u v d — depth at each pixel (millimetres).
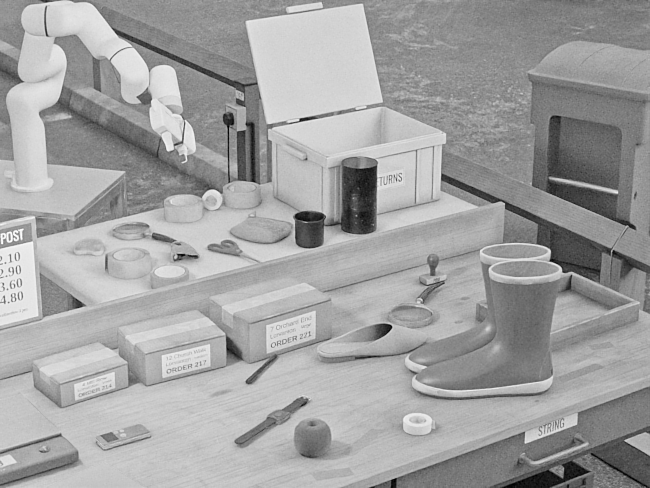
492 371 3089
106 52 4068
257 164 6163
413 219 4324
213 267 4000
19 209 4346
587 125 5712
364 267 3650
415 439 2950
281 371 3221
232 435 2965
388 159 4313
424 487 2956
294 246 4136
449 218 3757
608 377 3193
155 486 2787
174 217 4297
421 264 3751
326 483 2798
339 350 3259
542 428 3098
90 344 3205
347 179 4153
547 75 5618
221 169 6676
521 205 5238
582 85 5538
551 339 3297
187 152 4111
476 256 3810
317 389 3145
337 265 3601
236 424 3006
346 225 4204
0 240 3087
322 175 4234
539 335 3081
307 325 3314
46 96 4439
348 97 4569
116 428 2990
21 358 3194
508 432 3001
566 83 5572
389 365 3247
